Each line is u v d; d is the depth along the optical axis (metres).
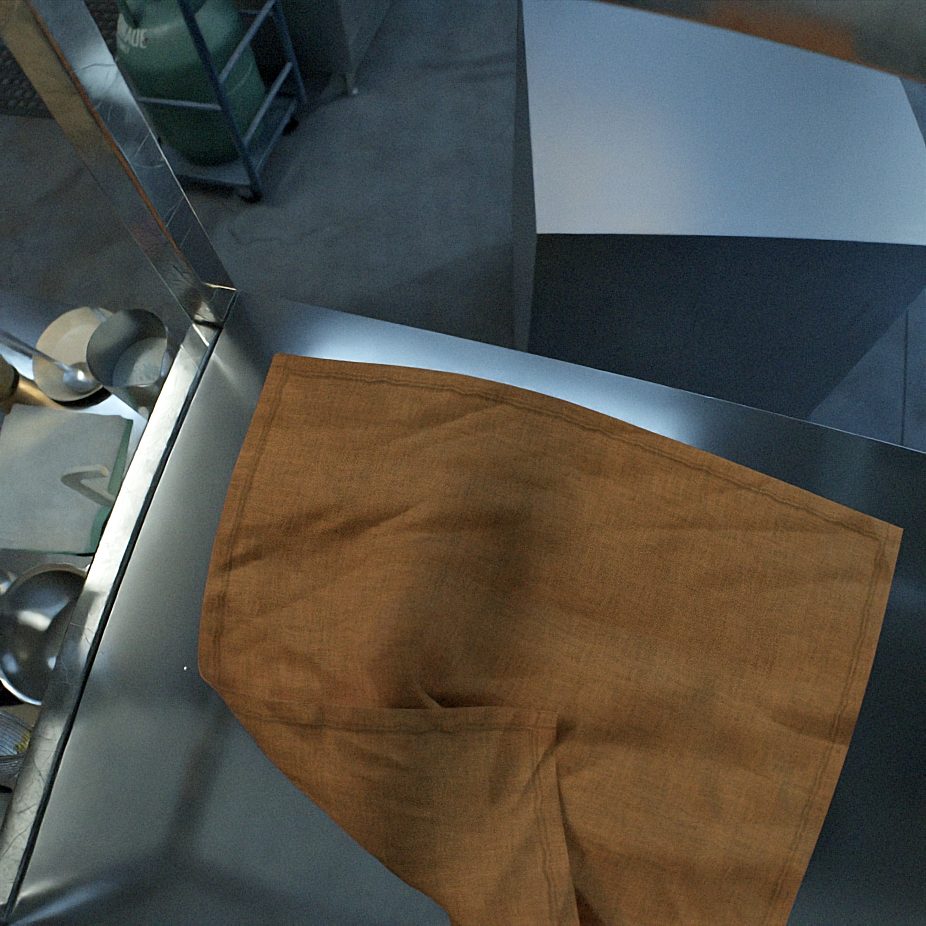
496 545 0.377
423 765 0.328
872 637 0.357
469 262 1.950
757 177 0.983
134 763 0.341
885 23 0.158
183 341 0.424
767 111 1.027
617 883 0.321
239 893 0.320
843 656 0.355
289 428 0.400
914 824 0.325
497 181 2.042
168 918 0.315
